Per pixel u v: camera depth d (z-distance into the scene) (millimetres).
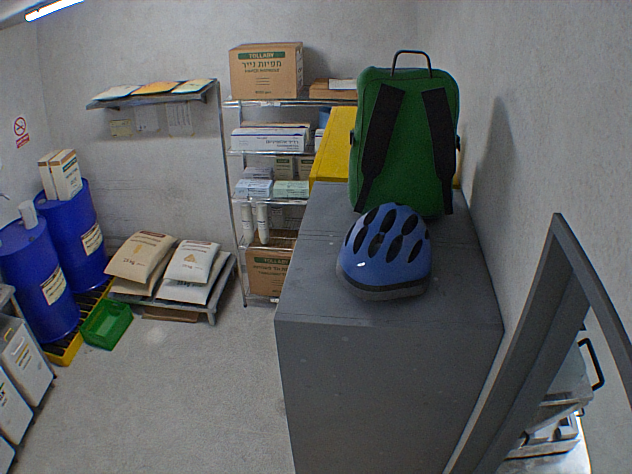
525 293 691
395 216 898
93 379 2762
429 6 1927
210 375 2890
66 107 3105
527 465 1353
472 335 792
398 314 829
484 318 810
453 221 1115
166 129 3171
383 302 859
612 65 370
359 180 1048
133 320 3326
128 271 3154
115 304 3353
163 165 3353
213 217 3584
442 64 1627
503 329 781
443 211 1090
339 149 1527
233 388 2802
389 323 809
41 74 2925
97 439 2326
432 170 1010
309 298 871
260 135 2699
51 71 2911
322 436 1046
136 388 2739
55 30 2690
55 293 2784
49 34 2708
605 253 418
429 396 909
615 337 359
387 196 1045
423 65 2282
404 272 815
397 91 898
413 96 919
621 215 382
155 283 3319
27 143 2949
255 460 2332
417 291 853
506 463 1379
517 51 714
